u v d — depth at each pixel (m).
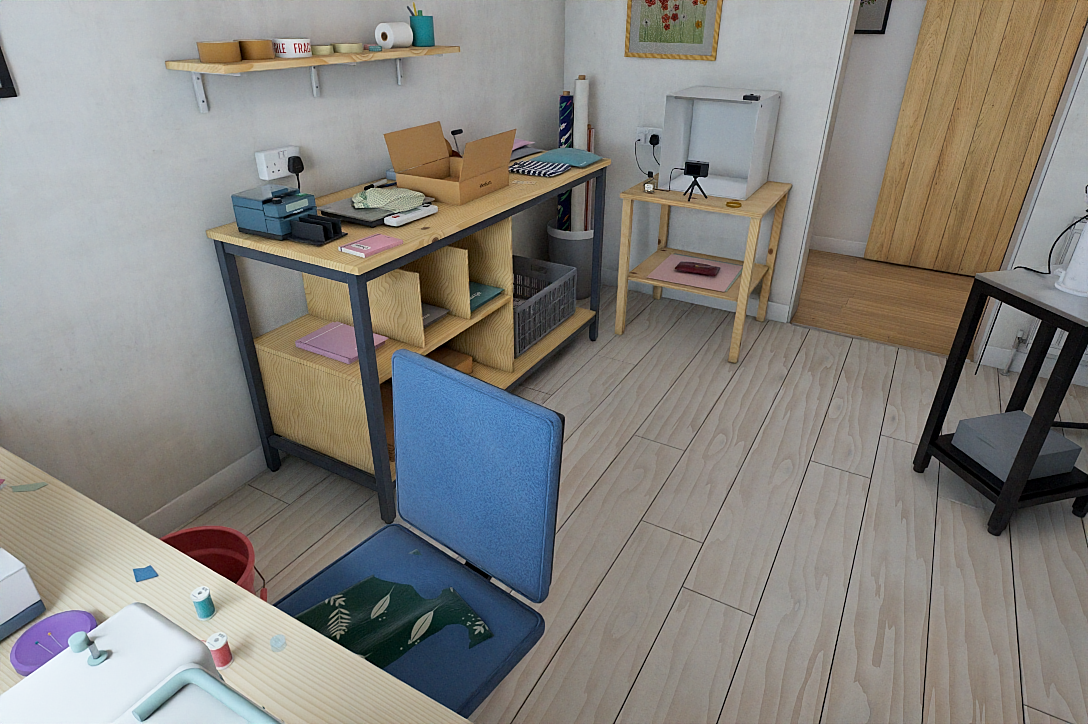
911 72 3.918
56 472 1.799
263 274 2.232
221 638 0.884
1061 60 3.567
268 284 2.259
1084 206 2.753
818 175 3.209
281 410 2.288
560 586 1.960
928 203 4.149
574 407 2.825
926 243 4.246
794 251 3.416
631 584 1.968
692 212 3.602
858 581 1.985
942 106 3.911
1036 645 1.790
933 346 3.352
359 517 2.215
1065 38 3.523
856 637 1.809
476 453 1.280
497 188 2.453
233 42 1.751
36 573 1.039
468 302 2.345
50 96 1.578
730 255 3.594
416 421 1.356
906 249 4.318
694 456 2.526
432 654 1.211
